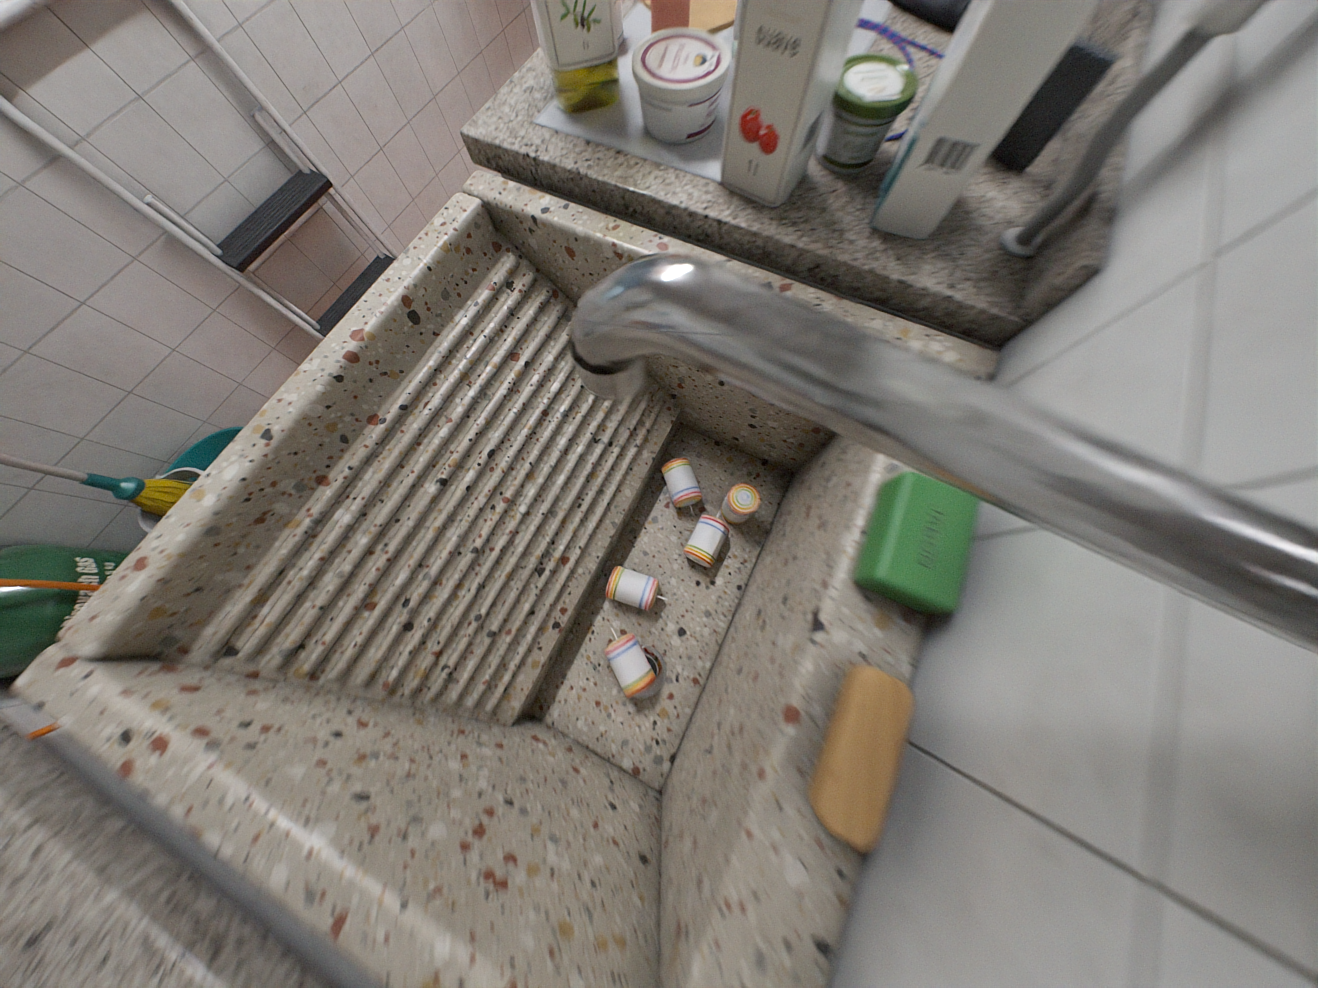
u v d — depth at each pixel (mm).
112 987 186
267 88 879
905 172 281
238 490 292
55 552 785
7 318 711
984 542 237
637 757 486
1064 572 179
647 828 391
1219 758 110
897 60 307
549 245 394
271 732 276
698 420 588
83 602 779
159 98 757
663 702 505
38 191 685
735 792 254
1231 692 113
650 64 327
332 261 1141
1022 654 180
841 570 260
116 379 861
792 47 242
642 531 576
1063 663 161
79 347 797
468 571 411
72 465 856
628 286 73
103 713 242
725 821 248
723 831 244
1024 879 141
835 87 289
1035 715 163
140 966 188
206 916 208
